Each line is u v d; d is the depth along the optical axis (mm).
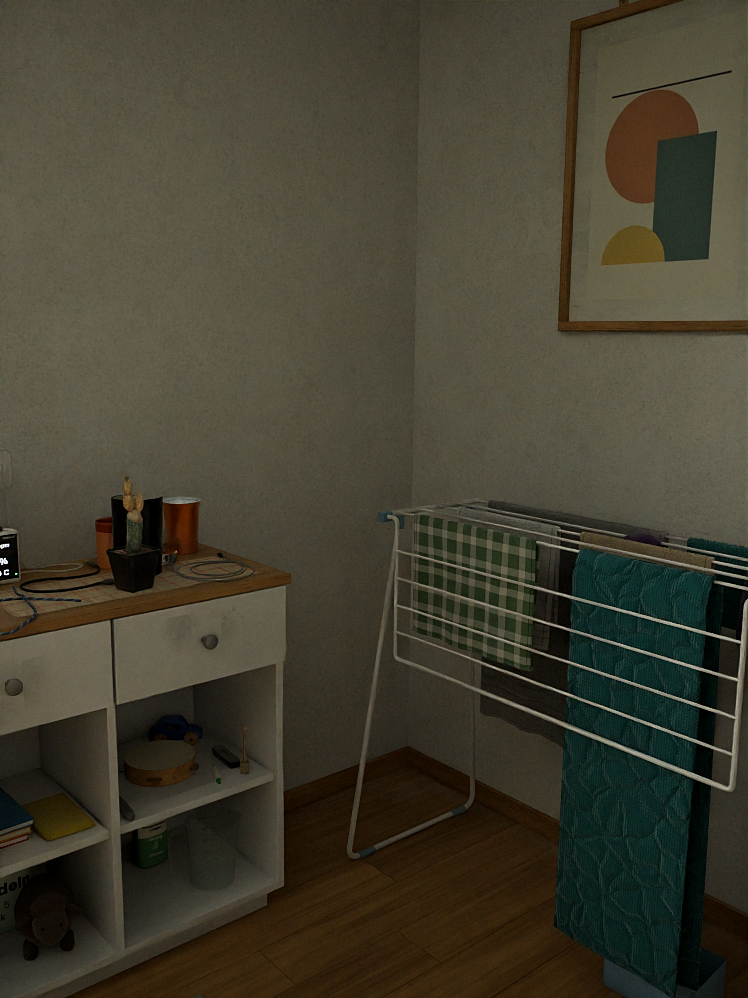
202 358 2249
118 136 2042
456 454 2605
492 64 2365
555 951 2018
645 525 2161
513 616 1948
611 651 1743
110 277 2074
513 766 2561
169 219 2146
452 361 2579
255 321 2331
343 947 2025
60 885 1906
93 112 2000
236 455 2349
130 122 2055
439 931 2082
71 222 2001
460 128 2469
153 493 2214
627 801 1751
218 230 2231
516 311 2388
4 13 1859
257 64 2238
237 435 2343
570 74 2164
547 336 2321
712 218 1950
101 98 2007
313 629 2587
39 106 1926
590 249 2188
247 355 2330
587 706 1799
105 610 1739
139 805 1941
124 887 2103
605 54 2104
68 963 1847
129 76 2040
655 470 2126
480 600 2018
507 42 2321
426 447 2694
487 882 2272
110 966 1922
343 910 2155
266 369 2372
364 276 2535
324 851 2401
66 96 1959
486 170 2416
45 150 1946
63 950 1878
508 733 2563
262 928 2087
